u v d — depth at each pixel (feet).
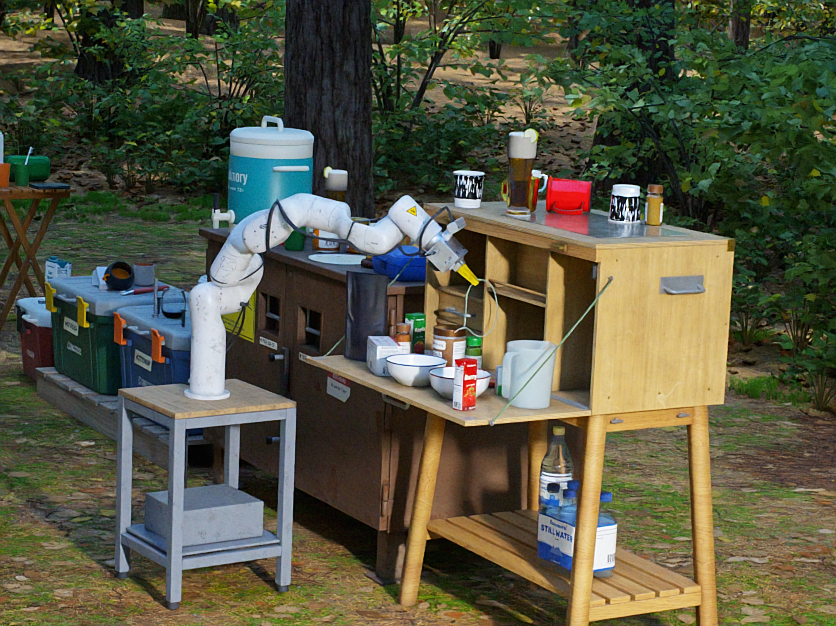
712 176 39.003
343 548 20.335
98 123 57.725
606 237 16.250
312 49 34.190
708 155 39.414
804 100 26.488
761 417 27.268
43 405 26.130
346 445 19.600
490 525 18.547
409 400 16.241
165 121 57.070
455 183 17.905
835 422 27.111
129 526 18.972
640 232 16.655
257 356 21.191
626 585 16.910
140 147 49.456
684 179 40.695
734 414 27.352
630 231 16.692
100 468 23.087
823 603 19.236
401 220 17.301
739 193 39.966
